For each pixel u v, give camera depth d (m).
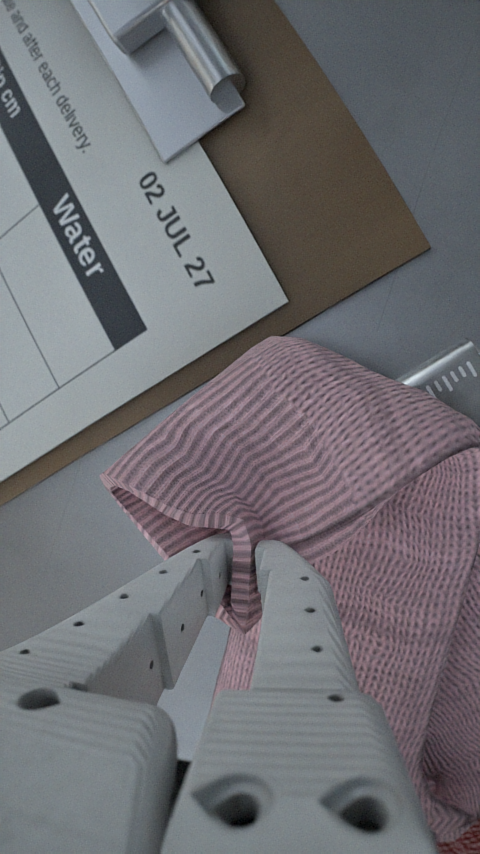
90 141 0.143
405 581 0.119
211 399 0.115
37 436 0.161
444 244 0.127
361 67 0.126
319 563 0.127
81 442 0.159
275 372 0.113
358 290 0.132
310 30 0.127
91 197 0.146
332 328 0.137
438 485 0.113
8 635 0.182
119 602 0.087
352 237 0.130
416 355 0.132
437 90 0.122
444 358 0.123
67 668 0.068
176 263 0.141
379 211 0.127
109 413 0.155
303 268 0.134
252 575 0.110
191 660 0.162
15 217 0.153
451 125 0.122
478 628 0.121
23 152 0.150
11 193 0.153
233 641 0.142
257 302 0.137
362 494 0.104
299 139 0.130
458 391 0.122
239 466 0.115
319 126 0.128
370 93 0.126
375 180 0.126
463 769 0.126
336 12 0.125
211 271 0.139
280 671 0.067
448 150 0.123
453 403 0.123
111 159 0.142
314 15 0.127
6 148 0.151
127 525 0.162
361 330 0.135
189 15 0.122
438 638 0.117
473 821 0.119
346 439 0.105
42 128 0.147
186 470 0.113
